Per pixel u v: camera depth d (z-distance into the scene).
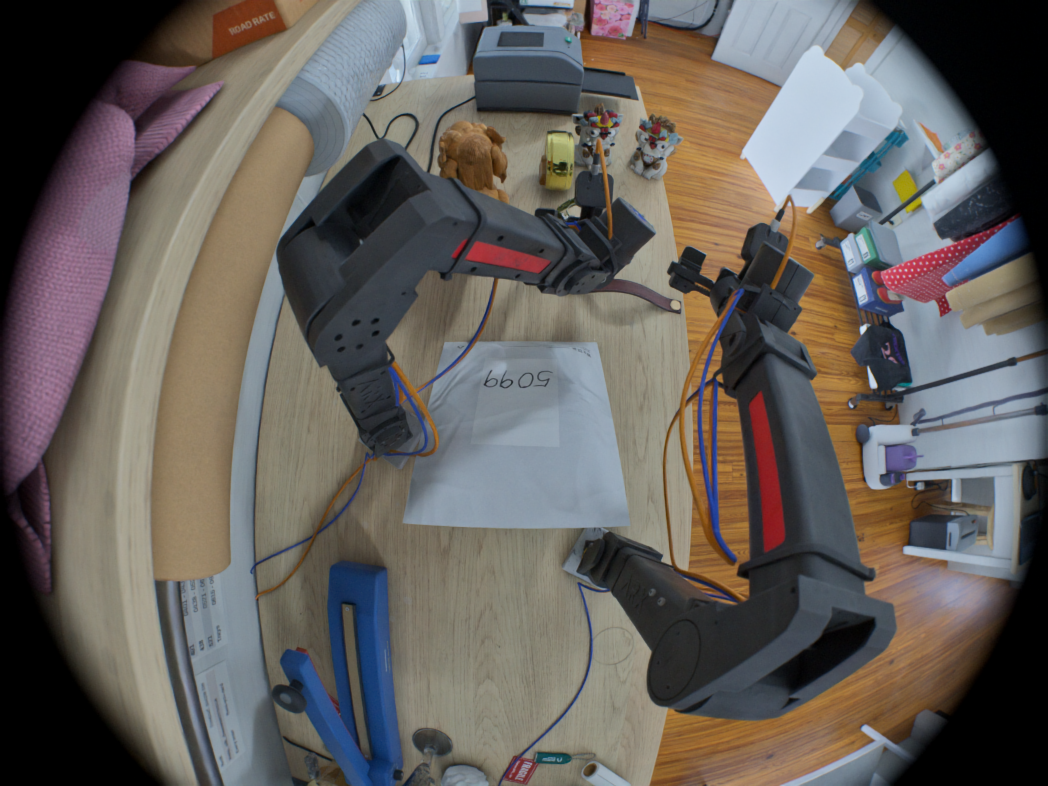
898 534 1.351
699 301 1.564
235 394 0.257
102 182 0.073
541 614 0.513
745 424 0.234
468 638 0.503
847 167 1.239
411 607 0.511
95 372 0.085
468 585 0.520
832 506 0.146
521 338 0.592
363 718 0.402
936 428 0.995
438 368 0.543
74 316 0.072
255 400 0.567
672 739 1.180
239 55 0.127
